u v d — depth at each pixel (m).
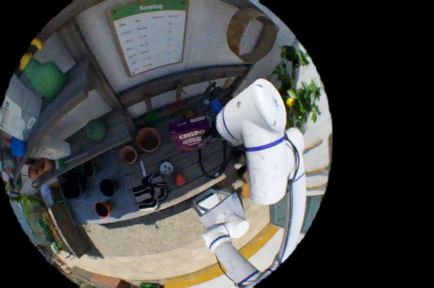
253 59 0.292
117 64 0.295
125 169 0.710
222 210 0.774
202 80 0.520
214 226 0.737
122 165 0.716
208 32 0.254
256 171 0.148
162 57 0.331
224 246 0.365
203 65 0.453
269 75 0.703
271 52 0.325
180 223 1.340
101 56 0.232
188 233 1.288
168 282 0.787
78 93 0.134
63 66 0.168
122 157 0.655
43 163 0.329
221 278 0.498
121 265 1.038
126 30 0.177
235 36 0.178
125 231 1.298
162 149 0.739
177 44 0.288
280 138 0.111
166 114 0.763
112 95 0.365
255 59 0.286
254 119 0.135
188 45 0.314
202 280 0.639
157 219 1.364
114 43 0.211
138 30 0.192
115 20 0.129
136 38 0.218
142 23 0.172
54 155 0.316
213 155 0.722
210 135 0.342
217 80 0.623
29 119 0.100
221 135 0.268
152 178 0.678
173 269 1.043
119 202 0.652
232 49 0.258
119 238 1.253
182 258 1.137
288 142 0.128
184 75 0.442
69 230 0.971
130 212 0.635
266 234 0.899
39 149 0.216
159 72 0.419
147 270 1.029
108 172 0.703
